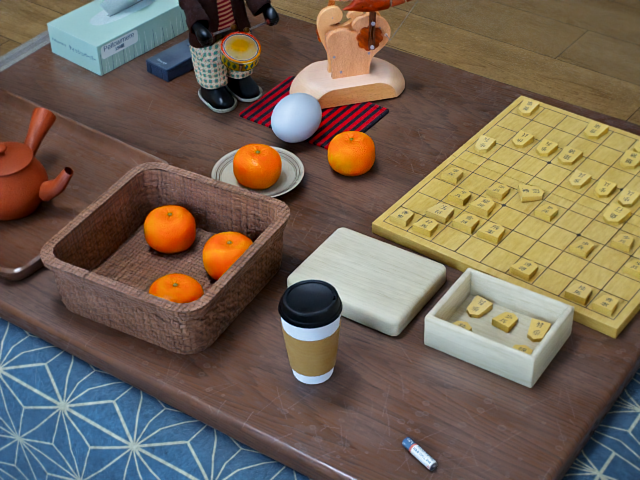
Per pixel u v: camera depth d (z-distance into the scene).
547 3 2.851
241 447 1.311
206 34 1.640
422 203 1.560
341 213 1.574
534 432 1.273
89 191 1.615
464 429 1.279
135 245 1.529
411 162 1.657
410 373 1.345
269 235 1.421
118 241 1.524
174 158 1.681
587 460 1.281
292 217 1.570
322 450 1.263
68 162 1.669
